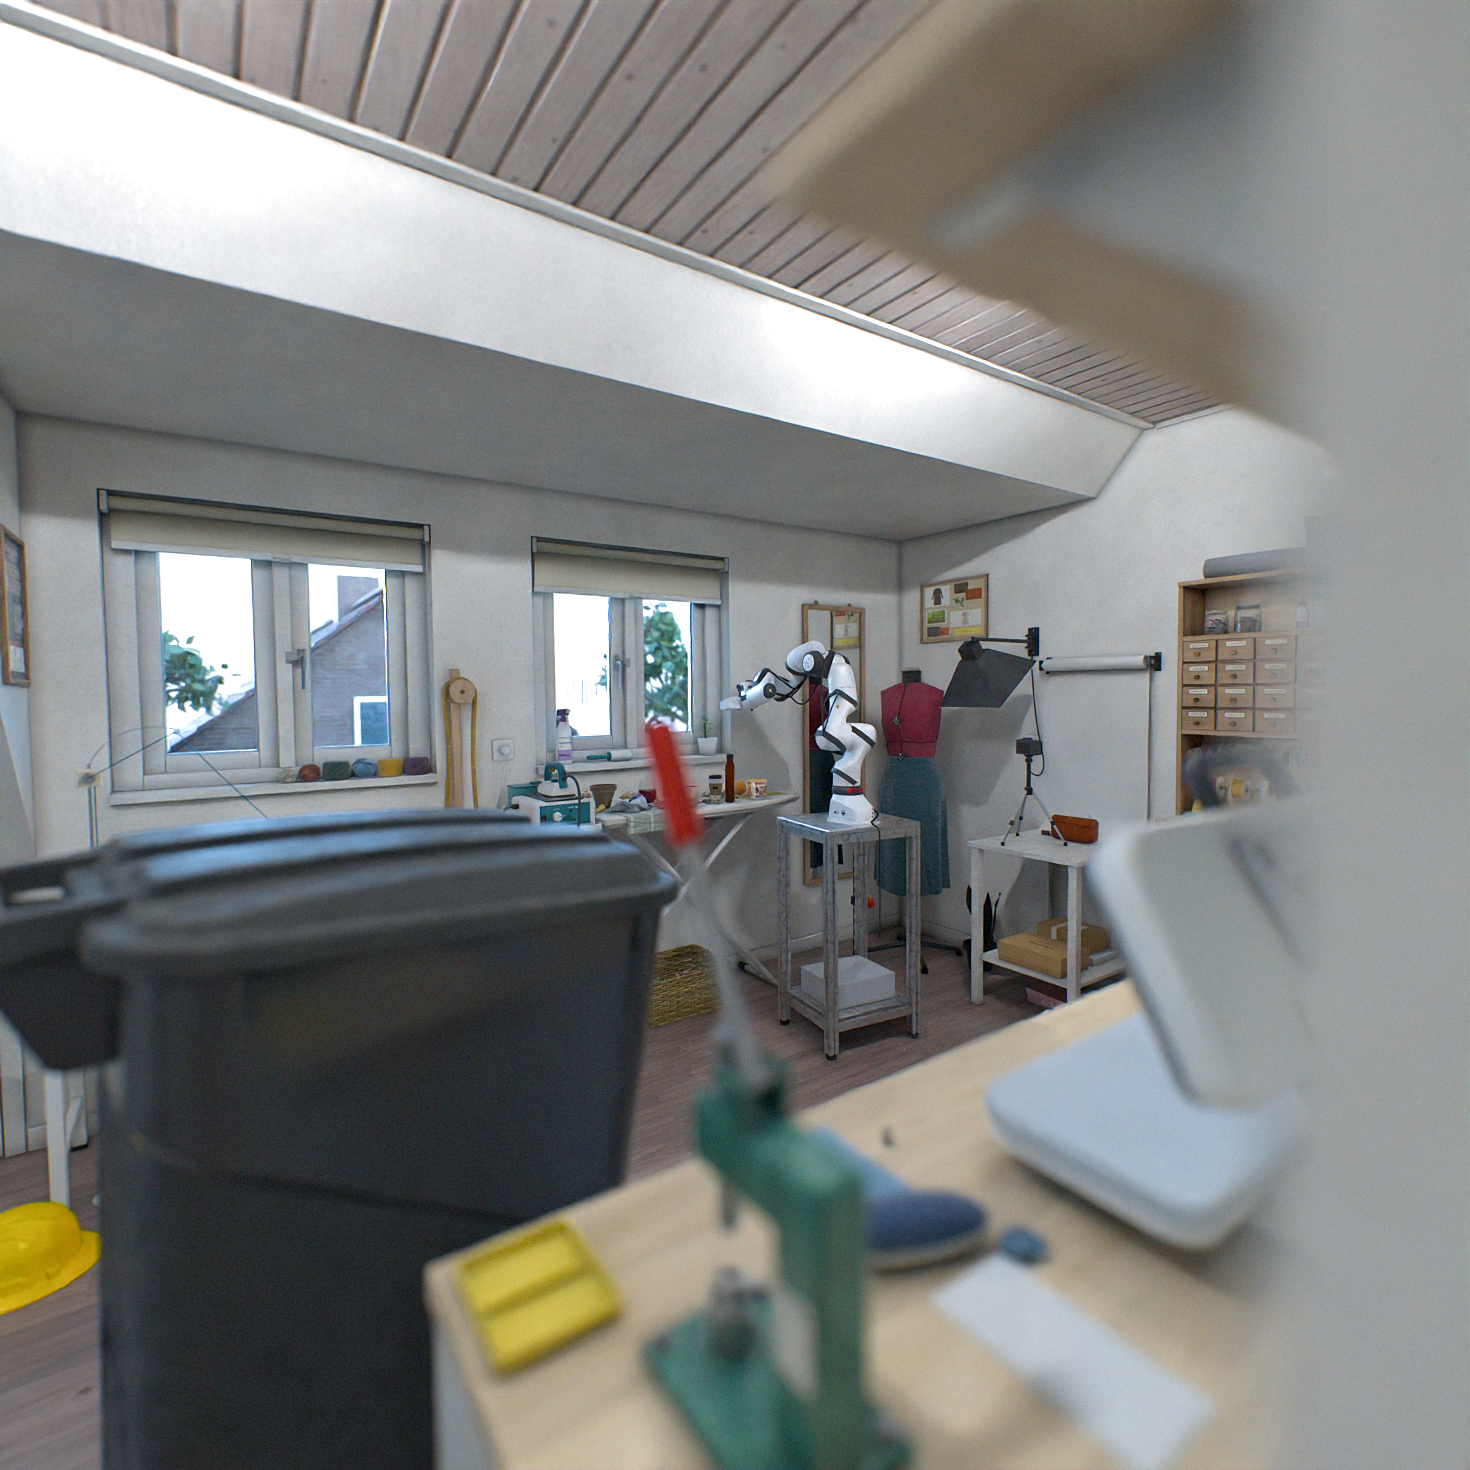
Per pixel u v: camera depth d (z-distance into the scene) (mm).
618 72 1375
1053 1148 707
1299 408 101
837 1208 445
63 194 1411
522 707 3204
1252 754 867
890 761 3959
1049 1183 757
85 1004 767
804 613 4026
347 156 1547
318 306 1698
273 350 1910
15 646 2151
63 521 2366
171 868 810
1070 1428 506
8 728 2073
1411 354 92
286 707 2792
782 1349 469
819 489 3275
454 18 1261
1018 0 236
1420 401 91
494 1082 889
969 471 3028
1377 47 93
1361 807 97
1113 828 3392
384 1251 829
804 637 4031
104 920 734
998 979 3674
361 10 1245
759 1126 508
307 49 1326
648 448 2704
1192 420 3121
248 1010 709
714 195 1717
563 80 1391
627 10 1250
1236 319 443
